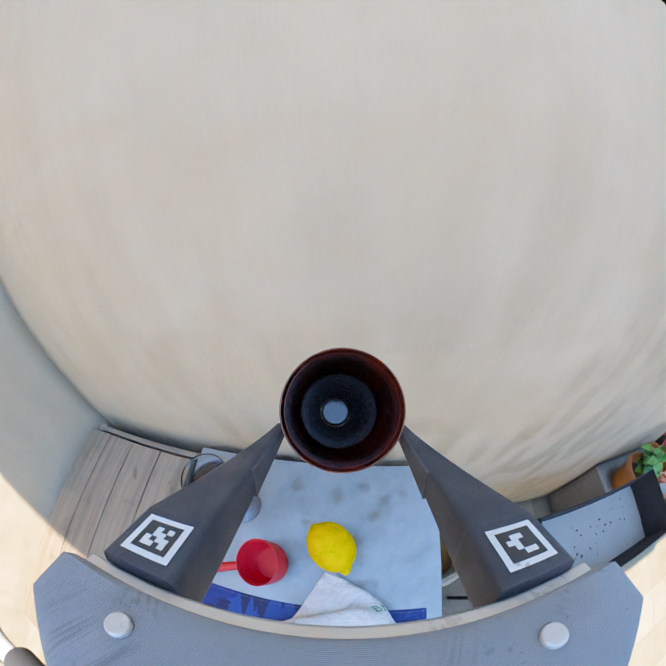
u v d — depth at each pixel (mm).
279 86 121
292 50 101
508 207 160
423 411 356
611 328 215
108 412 549
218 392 373
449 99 115
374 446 134
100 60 73
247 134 146
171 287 246
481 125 123
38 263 224
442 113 123
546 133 110
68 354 380
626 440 486
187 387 377
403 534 356
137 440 513
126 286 249
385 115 132
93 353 357
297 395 148
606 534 320
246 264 224
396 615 243
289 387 129
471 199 163
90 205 176
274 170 166
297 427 142
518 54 73
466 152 140
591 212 138
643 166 83
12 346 298
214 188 176
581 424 383
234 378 343
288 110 134
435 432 399
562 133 104
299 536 367
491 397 325
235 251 215
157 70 98
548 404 332
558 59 61
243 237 206
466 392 320
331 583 293
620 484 475
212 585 283
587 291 191
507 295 215
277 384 341
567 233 159
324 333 272
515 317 231
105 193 170
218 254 218
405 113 128
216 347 304
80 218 185
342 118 136
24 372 331
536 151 123
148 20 60
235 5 68
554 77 74
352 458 132
